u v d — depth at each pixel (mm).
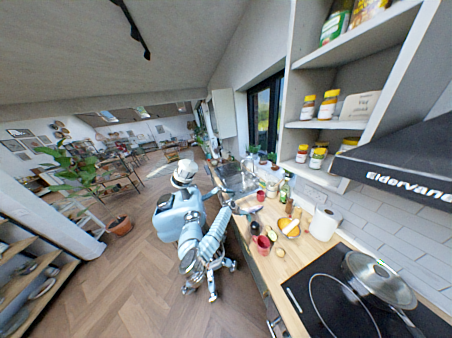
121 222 1866
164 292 1160
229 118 1588
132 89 2077
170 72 1678
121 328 988
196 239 488
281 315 461
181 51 1243
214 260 1096
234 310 981
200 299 1074
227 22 966
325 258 582
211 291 955
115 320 1037
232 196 1100
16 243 1161
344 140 437
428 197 139
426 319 389
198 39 1107
